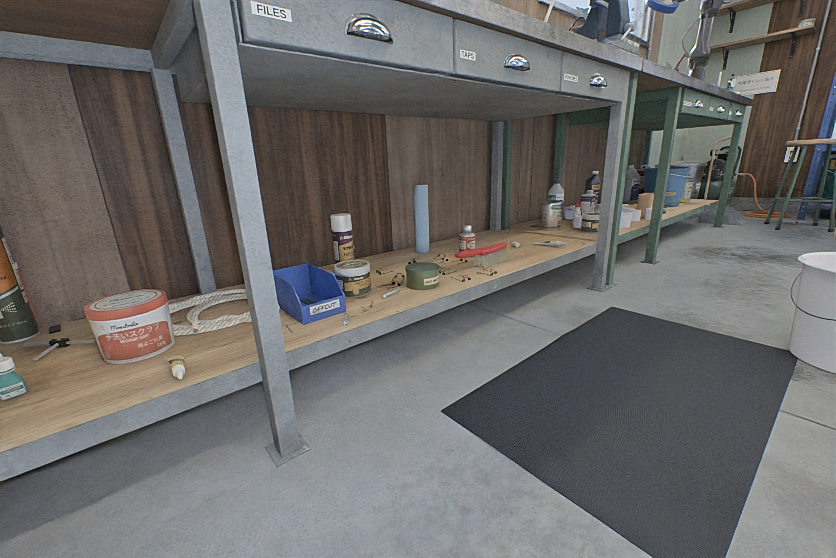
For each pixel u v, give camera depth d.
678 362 0.989
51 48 0.790
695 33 3.311
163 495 0.649
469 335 1.201
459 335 1.204
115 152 0.938
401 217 1.573
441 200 1.704
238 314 0.928
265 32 0.547
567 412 0.812
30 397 0.609
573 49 1.022
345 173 1.364
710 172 2.957
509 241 1.635
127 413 0.569
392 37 0.683
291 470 0.691
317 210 1.322
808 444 0.701
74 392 0.618
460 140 1.706
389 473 0.675
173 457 0.736
